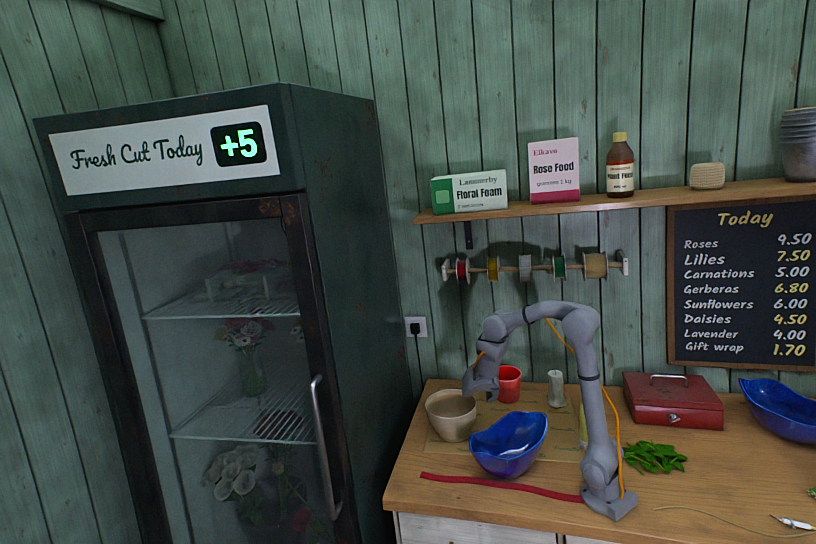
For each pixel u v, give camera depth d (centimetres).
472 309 171.9
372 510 136.5
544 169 141.2
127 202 117.0
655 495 117.2
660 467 125.8
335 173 123.7
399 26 155.1
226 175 107.6
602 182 149.7
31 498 128.7
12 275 125.8
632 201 130.5
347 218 129.9
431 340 179.5
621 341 160.2
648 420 142.2
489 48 149.2
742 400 150.3
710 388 142.9
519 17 144.9
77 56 147.0
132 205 117.2
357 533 126.0
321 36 162.7
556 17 142.5
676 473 123.4
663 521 110.1
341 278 123.5
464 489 124.7
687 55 136.4
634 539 108.1
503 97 151.5
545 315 114.1
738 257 143.6
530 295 164.7
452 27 150.7
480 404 161.4
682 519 110.3
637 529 108.6
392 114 162.4
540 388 167.2
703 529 107.5
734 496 115.5
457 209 147.4
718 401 136.6
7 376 123.9
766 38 131.4
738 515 110.5
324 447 113.5
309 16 162.2
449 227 166.7
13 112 128.8
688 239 145.8
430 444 143.9
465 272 157.6
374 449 140.6
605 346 162.1
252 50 170.6
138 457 137.6
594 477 110.4
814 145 121.2
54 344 134.7
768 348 147.7
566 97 146.7
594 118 146.1
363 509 130.0
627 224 150.8
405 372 177.3
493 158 156.9
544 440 140.0
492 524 118.6
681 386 145.2
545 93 147.9
